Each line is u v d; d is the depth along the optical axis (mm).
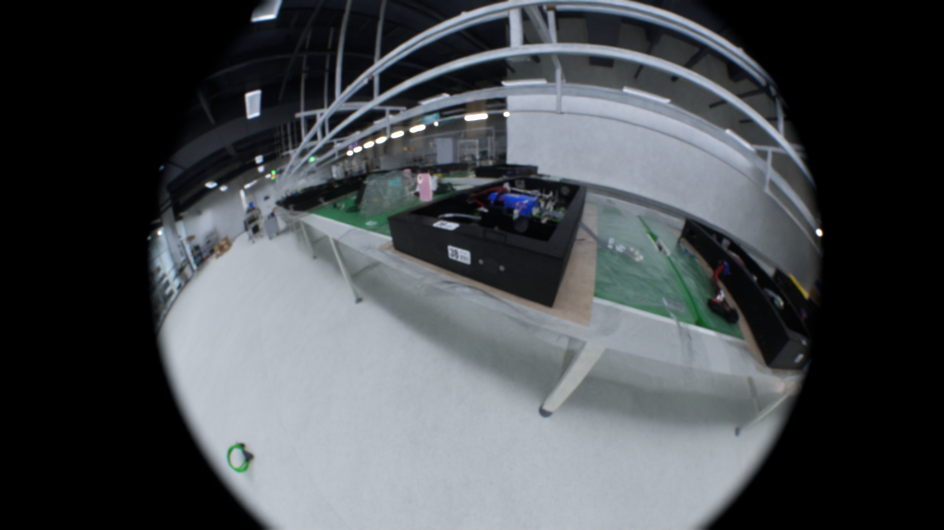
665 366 824
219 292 1140
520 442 651
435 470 523
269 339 902
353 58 2659
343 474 377
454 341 1180
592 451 546
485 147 9552
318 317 1241
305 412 577
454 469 537
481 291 497
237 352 617
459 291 543
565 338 1170
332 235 976
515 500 403
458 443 651
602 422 663
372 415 707
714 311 242
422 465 536
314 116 3263
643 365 886
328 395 728
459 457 590
